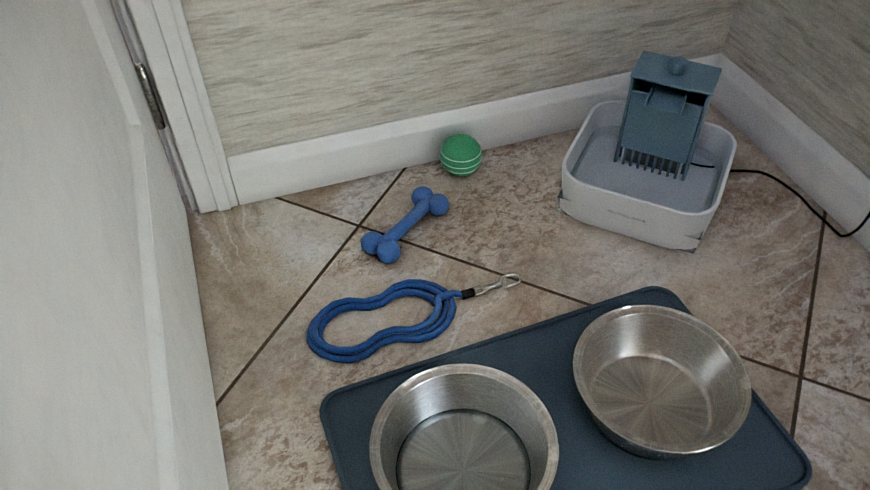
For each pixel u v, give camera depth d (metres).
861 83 0.952
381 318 0.910
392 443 0.747
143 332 0.552
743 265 0.976
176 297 0.721
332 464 0.771
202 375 0.761
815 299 0.934
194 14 0.853
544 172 1.112
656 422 0.798
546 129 1.168
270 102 0.970
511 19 1.012
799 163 1.079
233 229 1.022
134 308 0.525
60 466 0.298
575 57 1.100
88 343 0.385
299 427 0.802
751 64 1.141
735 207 1.057
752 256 0.988
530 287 0.947
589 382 0.829
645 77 0.981
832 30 0.975
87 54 0.600
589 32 1.076
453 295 0.922
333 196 1.071
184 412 0.598
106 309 0.442
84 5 0.675
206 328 0.898
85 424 0.345
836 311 0.920
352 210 1.050
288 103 0.981
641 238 0.999
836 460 0.776
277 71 0.942
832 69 0.992
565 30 1.058
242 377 0.848
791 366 0.861
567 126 1.179
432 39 0.990
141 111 0.824
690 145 1.023
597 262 0.979
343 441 0.787
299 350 0.875
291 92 0.971
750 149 1.153
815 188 1.060
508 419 0.782
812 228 1.027
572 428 0.799
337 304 0.912
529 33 1.040
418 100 1.053
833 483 0.758
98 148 0.545
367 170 1.096
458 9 0.972
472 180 1.098
